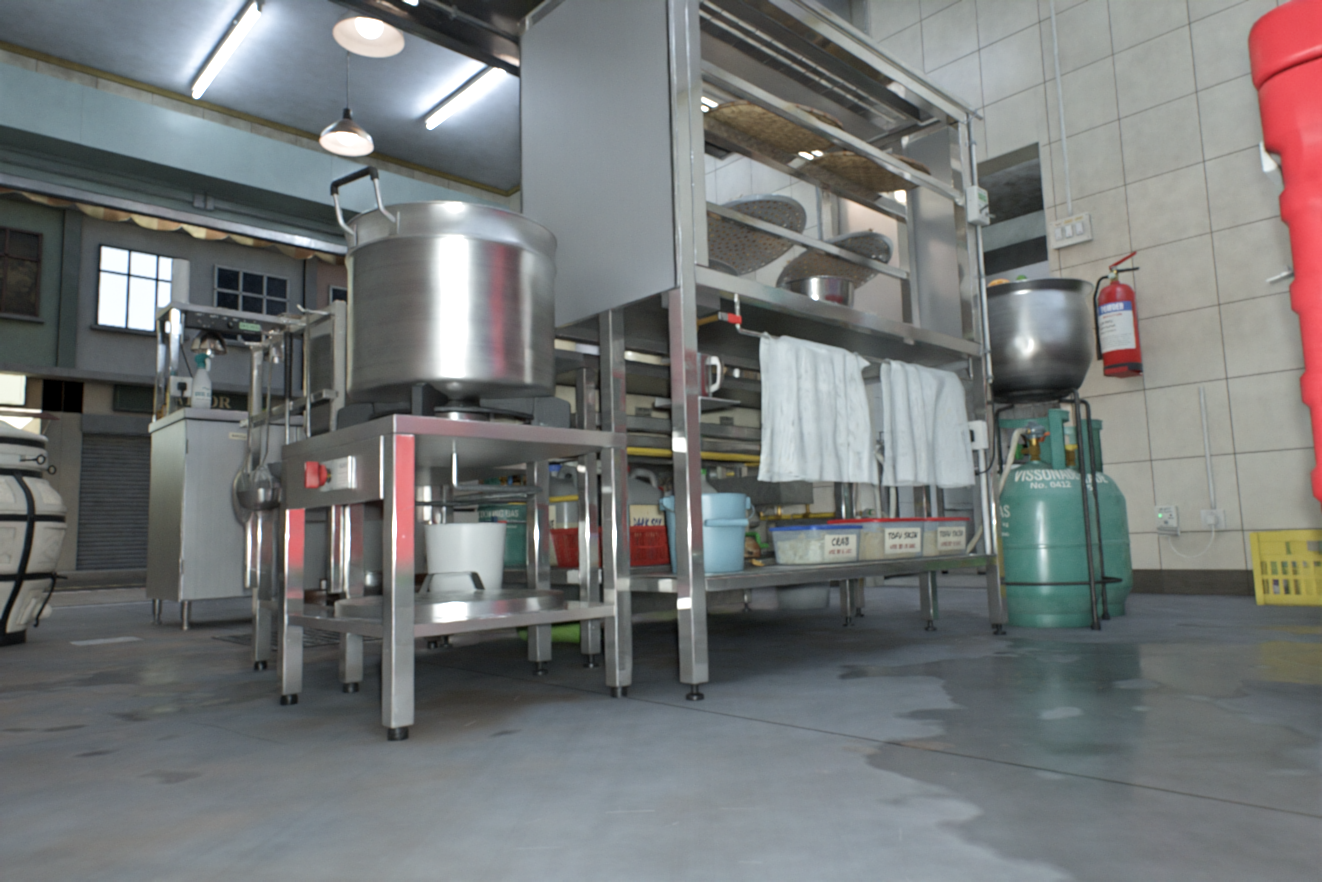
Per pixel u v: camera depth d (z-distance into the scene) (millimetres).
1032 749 1127
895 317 2694
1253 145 3417
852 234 2359
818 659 1998
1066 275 3925
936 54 4477
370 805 971
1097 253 3831
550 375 1638
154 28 4994
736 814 900
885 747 1161
